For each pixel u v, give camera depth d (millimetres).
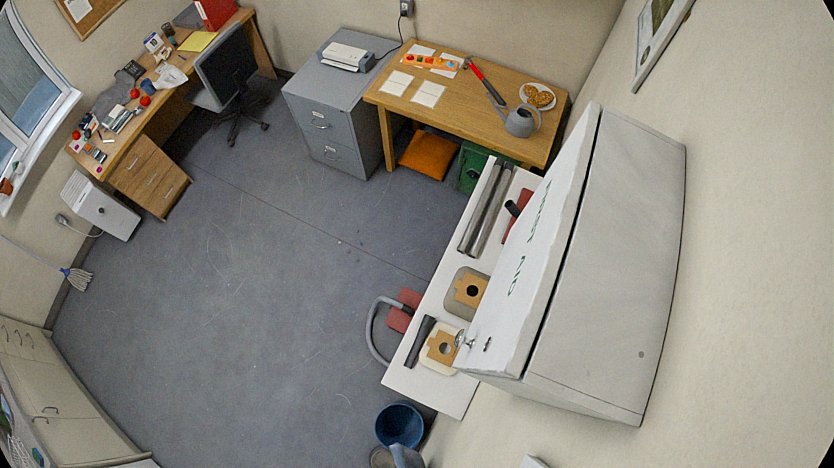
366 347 1893
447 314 1154
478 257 1232
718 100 309
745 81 253
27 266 1535
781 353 134
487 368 345
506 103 1609
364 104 1762
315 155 2311
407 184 2298
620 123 379
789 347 128
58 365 1555
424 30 1734
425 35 1763
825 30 99
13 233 1361
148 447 1587
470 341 541
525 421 531
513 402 646
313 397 1778
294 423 1716
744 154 241
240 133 2501
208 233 2169
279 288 2025
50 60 1244
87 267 2058
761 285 178
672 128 429
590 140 369
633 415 253
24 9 807
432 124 1592
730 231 238
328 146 2092
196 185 2322
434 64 1686
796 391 106
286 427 1705
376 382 1817
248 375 1815
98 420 1441
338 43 1767
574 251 315
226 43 1733
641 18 737
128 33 1735
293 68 2567
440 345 1114
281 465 1616
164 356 1833
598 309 293
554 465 357
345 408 1758
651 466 205
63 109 1453
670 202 337
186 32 1993
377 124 2046
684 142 379
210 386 1778
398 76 1680
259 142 2459
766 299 167
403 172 2334
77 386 1557
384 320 1954
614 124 378
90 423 1348
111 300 1964
